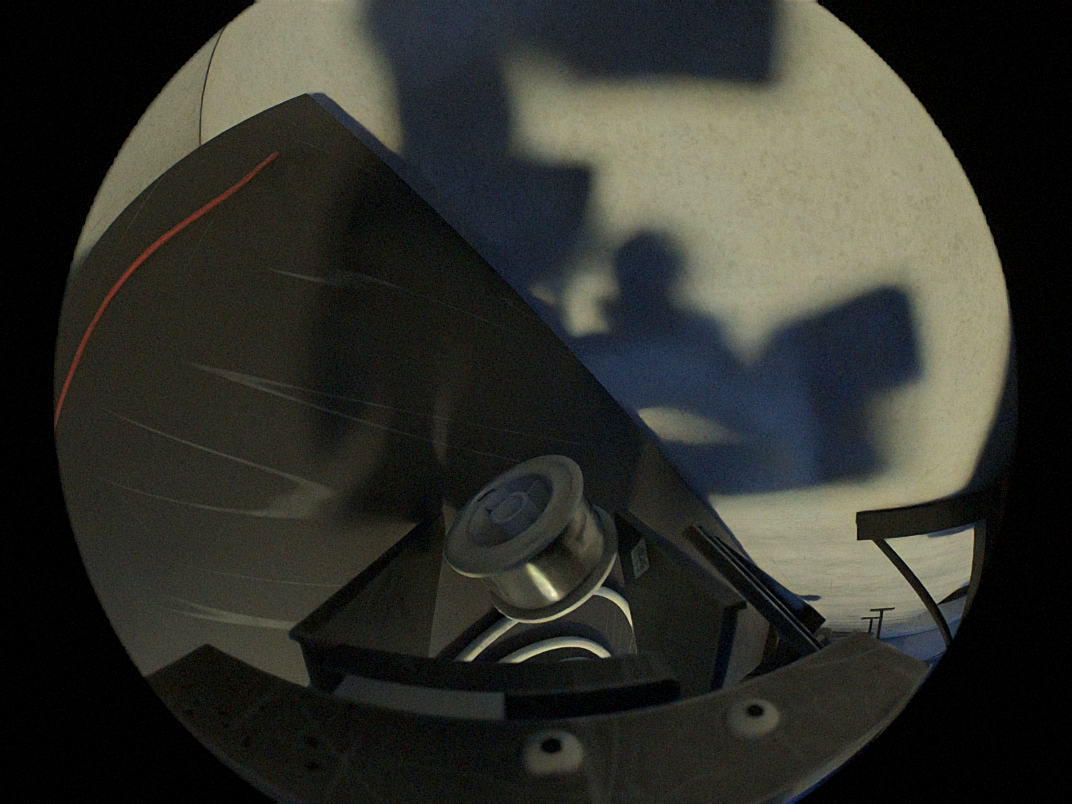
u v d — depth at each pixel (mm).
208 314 73
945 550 191
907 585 314
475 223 161
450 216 163
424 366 125
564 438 169
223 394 75
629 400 235
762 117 74
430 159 136
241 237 81
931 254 67
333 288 104
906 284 84
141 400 55
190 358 68
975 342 69
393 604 61
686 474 290
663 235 129
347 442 101
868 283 96
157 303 60
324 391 98
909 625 775
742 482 263
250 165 81
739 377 174
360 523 98
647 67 77
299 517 85
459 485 126
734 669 328
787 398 168
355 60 95
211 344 74
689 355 178
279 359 89
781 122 71
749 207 102
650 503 216
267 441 83
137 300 54
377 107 117
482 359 144
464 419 133
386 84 105
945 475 133
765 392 173
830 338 126
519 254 169
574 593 92
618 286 162
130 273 51
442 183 146
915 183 53
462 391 134
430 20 77
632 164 109
